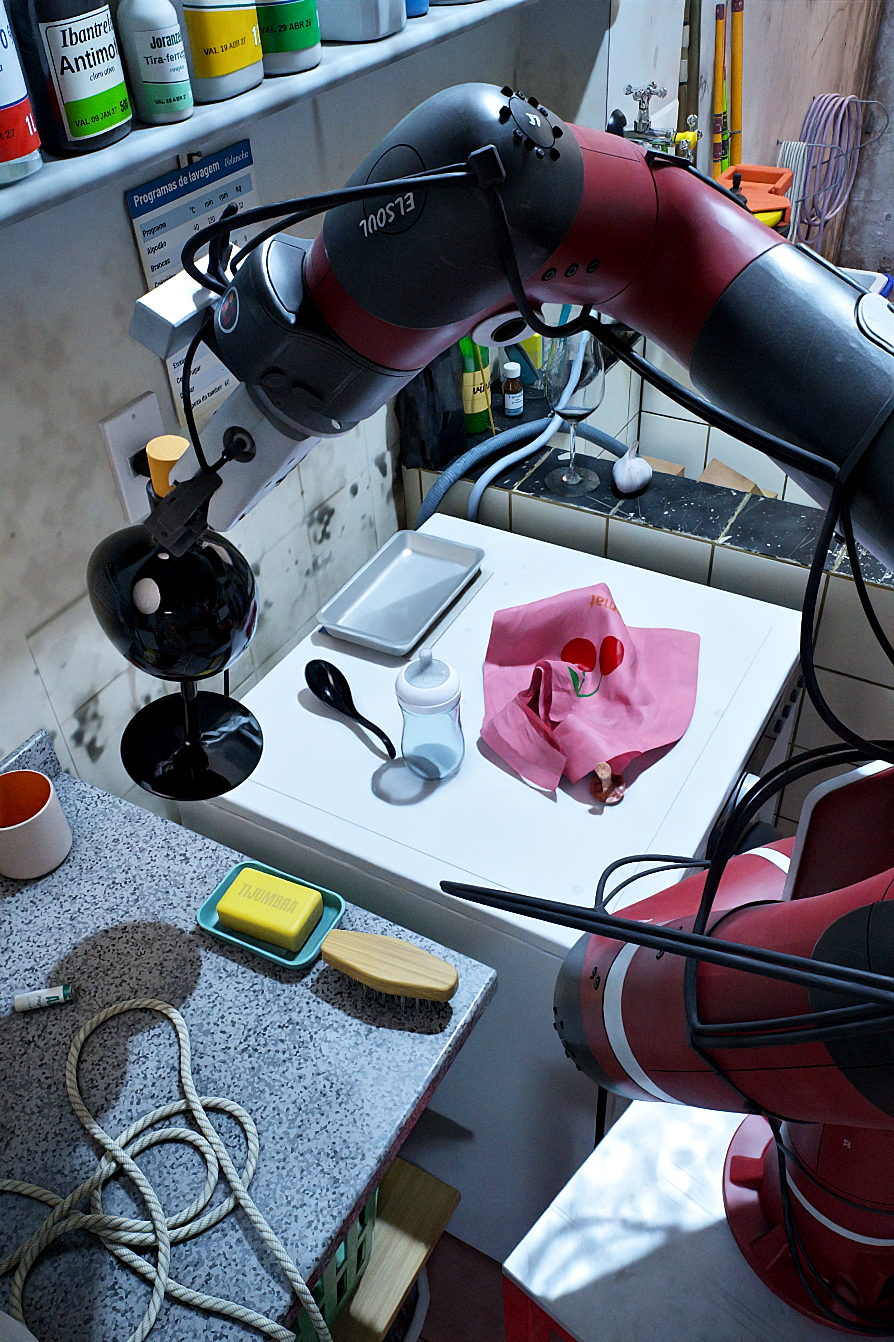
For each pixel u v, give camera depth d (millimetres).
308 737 1270
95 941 1030
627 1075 644
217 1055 935
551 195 486
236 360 560
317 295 540
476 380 1652
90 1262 812
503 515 1620
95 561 779
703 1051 523
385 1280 1215
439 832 1151
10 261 971
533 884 1094
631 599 1440
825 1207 861
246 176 1189
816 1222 881
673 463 2047
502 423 1736
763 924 491
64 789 1183
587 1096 1187
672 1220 962
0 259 962
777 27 2284
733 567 1470
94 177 819
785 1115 516
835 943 425
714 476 1852
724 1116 1031
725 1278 924
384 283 508
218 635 763
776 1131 888
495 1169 1422
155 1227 820
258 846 1232
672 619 1404
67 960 1016
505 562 1517
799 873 622
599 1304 914
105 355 1097
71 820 1148
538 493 1575
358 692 1326
